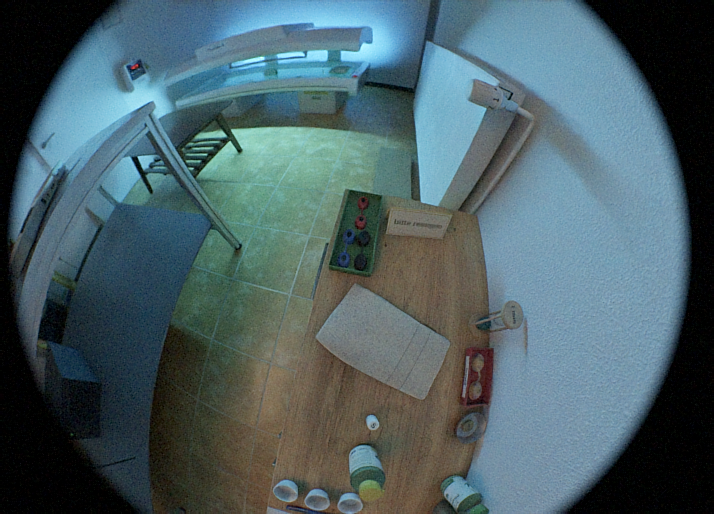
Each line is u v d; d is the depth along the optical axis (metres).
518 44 0.222
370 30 1.127
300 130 1.505
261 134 1.496
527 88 0.253
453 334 0.366
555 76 0.159
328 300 0.400
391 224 0.457
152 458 0.327
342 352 0.333
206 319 0.768
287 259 0.933
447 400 0.300
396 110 1.772
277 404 0.623
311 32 0.903
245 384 0.650
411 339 0.343
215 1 0.917
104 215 0.970
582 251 0.166
